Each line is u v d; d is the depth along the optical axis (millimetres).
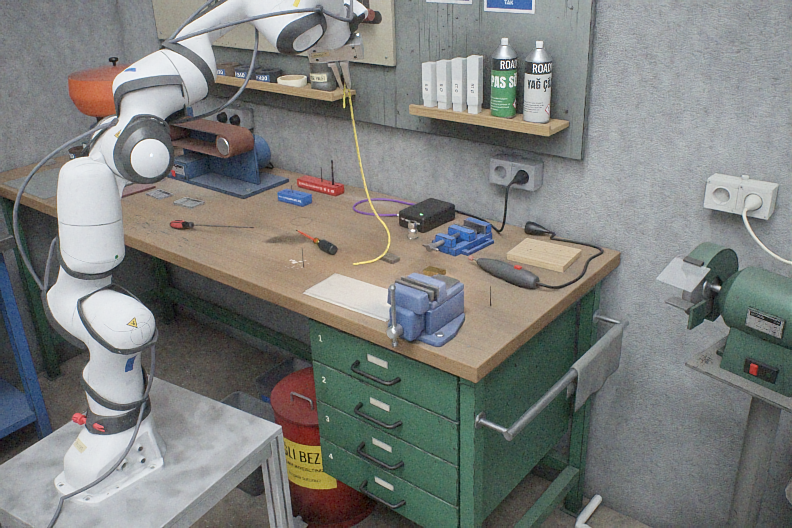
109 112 2710
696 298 1604
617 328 2010
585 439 2283
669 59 1800
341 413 1978
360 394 1899
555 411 2153
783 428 1948
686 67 1782
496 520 2378
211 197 2554
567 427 2259
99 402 1479
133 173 1325
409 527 2365
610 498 2392
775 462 1995
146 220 2383
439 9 2107
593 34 1895
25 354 2559
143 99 1351
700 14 1722
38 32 2895
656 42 1805
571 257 1985
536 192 2163
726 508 2139
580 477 2331
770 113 1703
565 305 1844
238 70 2585
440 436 1765
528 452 2072
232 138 2476
